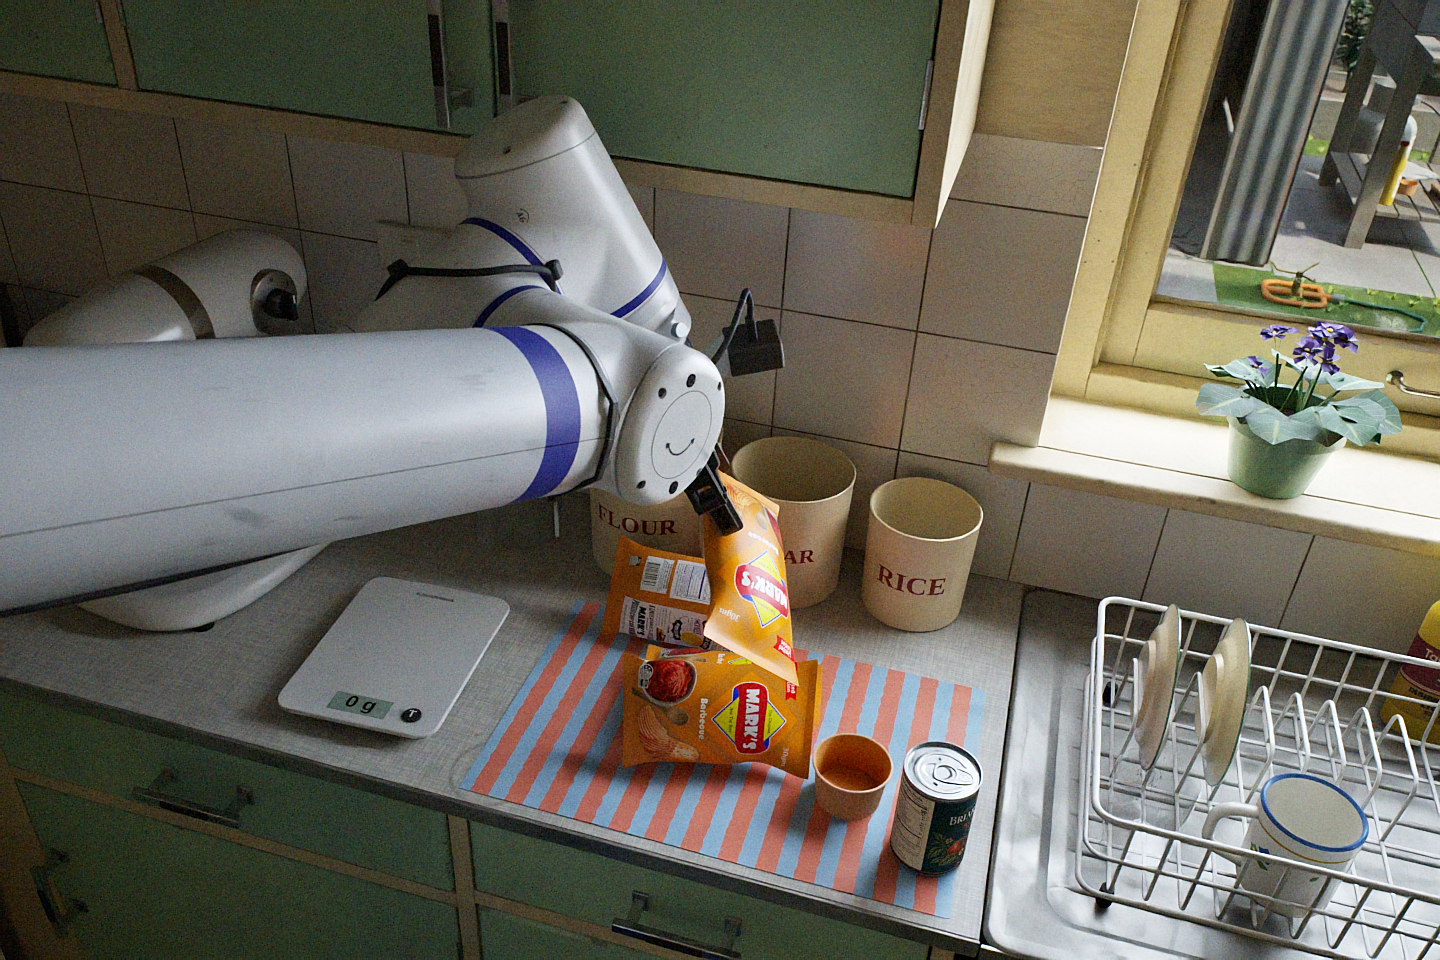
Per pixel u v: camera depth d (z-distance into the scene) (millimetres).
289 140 1395
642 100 957
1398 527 1229
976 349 1288
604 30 936
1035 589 1434
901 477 1397
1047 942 1014
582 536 1466
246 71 1044
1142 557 1362
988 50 1136
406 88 1010
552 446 636
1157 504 1277
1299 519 1240
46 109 1469
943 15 862
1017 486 1360
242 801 1209
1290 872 994
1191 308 1389
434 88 960
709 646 1278
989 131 1175
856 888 1049
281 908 1323
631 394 676
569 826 1093
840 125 923
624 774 1147
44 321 1142
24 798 1356
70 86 1105
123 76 1084
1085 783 1077
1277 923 1049
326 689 1200
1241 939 1033
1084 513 1354
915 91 894
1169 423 1388
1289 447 1208
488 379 601
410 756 1155
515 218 802
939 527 1390
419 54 990
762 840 1088
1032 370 1282
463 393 585
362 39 998
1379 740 1159
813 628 1341
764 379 1381
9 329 1489
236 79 1051
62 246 1576
